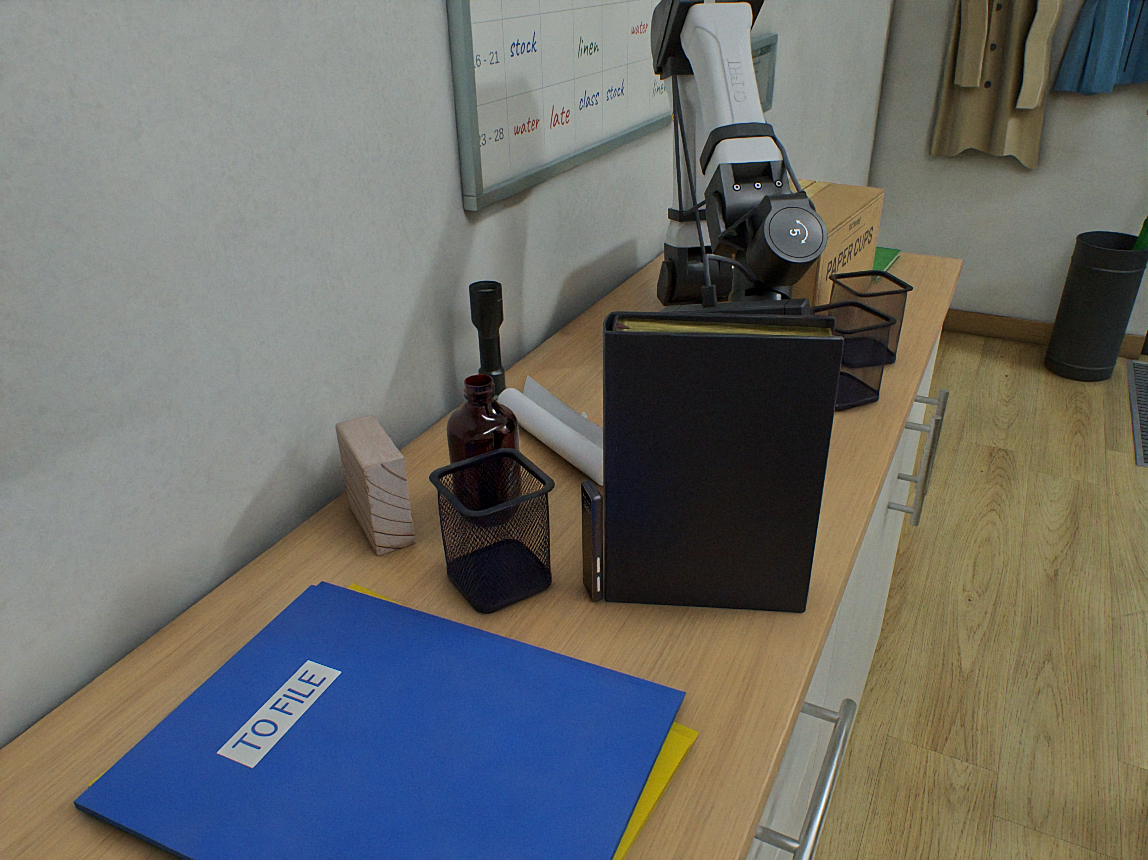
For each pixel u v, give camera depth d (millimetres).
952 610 2010
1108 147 2943
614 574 682
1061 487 2452
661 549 665
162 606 695
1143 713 1734
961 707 1756
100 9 550
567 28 1058
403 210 862
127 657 651
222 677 615
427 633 651
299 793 529
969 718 1731
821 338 569
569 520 797
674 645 653
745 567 665
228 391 709
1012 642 1915
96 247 581
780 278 768
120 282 602
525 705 588
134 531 656
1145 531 2264
